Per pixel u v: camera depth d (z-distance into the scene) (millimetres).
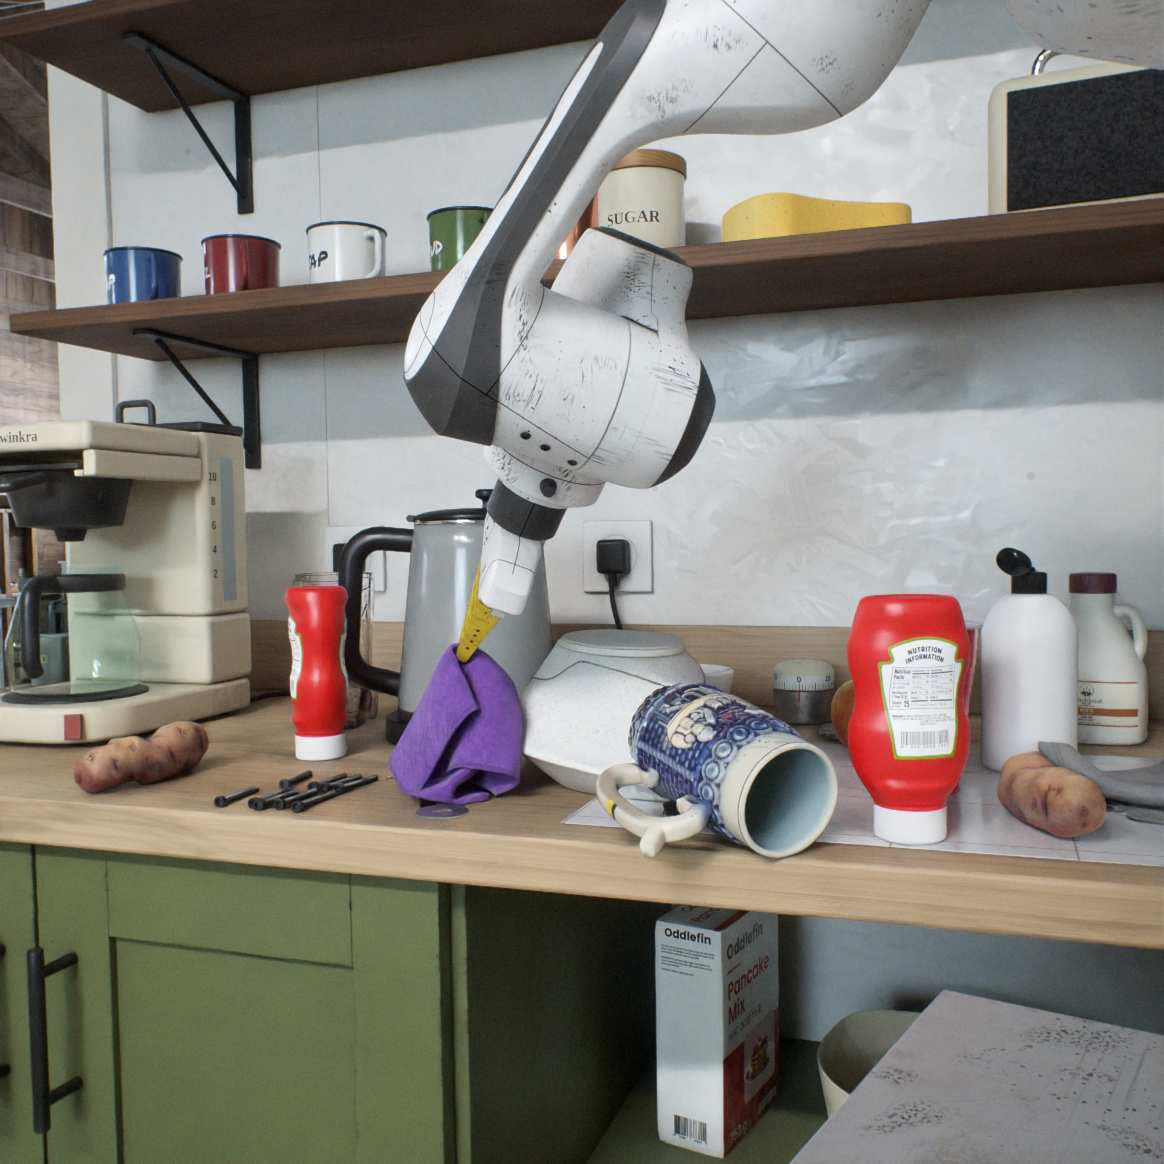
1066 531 1185
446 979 806
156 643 1257
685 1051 1069
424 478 1424
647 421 651
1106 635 1025
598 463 668
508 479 772
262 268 1305
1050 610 897
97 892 892
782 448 1277
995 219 960
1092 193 1026
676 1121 1077
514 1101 894
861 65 555
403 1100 811
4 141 7907
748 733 696
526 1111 918
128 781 913
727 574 1304
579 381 635
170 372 1541
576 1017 1031
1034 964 1216
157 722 1159
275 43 1320
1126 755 979
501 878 755
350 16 1254
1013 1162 350
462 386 620
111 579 1160
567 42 1330
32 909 915
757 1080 1119
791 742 680
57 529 1156
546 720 884
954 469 1218
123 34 1288
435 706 859
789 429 1273
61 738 1087
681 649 925
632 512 1338
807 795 721
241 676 1295
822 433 1262
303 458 1480
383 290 1152
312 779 938
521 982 908
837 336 1251
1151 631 1148
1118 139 1015
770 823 730
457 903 812
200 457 1230
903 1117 378
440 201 1399
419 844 774
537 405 635
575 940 1028
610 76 561
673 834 677
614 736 851
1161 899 625
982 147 1193
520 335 621
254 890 844
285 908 836
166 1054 888
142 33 1288
